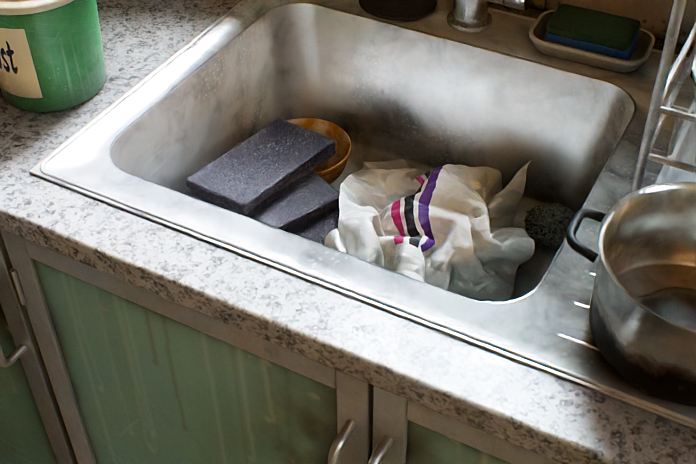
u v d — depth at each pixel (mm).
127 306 946
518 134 1147
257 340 859
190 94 1085
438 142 1213
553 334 781
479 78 1132
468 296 1047
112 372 1047
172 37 1145
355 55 1203
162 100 1043
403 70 1179
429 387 750
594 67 1075
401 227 1046
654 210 791
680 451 698
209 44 1125
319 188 1074
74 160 965
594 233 870
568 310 801
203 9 1193
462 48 1121
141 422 1086
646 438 707
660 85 777
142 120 1021
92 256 882
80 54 1007
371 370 773
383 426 842
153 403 1043
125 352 1005
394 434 841
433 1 1177
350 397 840
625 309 703
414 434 834
